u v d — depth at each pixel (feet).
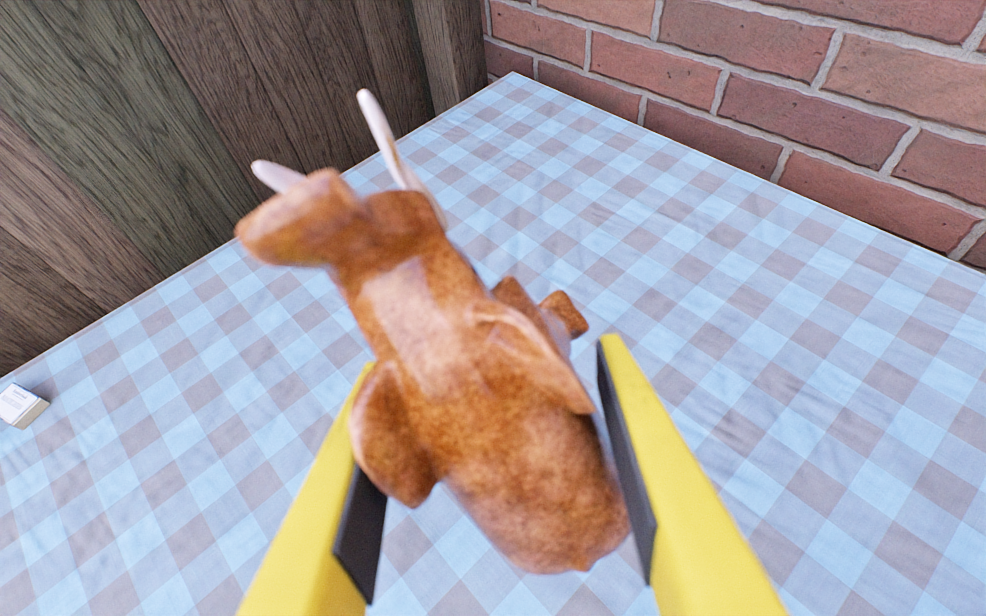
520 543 0.335
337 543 0.250
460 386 0.290
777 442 1.456
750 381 1.579
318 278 2.060
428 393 0.294
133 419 1.746
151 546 1.474
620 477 0.312
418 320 0.286
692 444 1.479
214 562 1.427
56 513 1.568
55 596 1.418
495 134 2.534
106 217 2.377
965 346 1.570
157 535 1.491
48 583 1.442
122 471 1.630
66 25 1.924
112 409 1.781
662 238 1.984
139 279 2.639
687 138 2.495
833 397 1.518
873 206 2.069
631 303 1.811
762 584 0.202
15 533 1.543
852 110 1.903
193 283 2.123
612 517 0.336
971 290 1.689
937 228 1.951
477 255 2.039
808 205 2.005
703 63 2.198
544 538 0.331
